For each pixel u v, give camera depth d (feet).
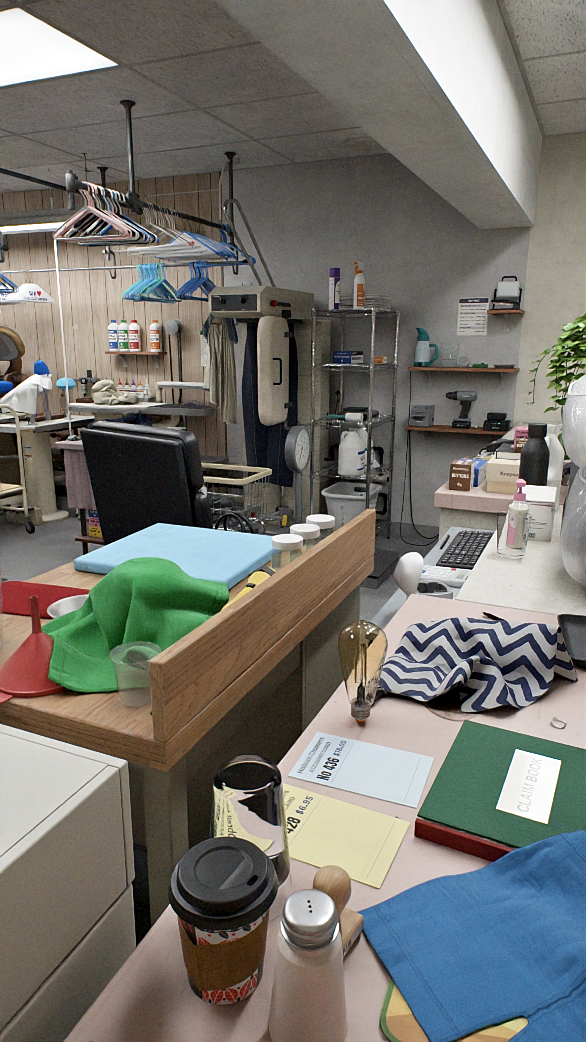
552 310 13.757
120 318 17.859
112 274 17.650
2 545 15.308
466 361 14.086
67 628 3.284
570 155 13.033
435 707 3.125
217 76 10.140
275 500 16.337
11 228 15.739
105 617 3.237
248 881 1.879
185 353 17.328
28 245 18.487
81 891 1.819
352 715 2.989
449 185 9.992
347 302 14.150
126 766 1.944
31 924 1.656
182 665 2.662
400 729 2.953
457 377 14.792
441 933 1.921
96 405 16.464
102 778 1.869
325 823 2.373
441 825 2.292
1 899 1.556
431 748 2.817
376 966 1.843
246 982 1.738
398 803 2.478
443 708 3.116
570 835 2.173
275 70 9.900
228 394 14.796
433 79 5.944
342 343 15.289
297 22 4.889
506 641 3.397
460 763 2.602
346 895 1.807
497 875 2.138
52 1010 1.764
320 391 15.239
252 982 1.756
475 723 2.873
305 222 15.340
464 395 14.366
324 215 15.136
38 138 13.373
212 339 14.675
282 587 3.473
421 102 6.514
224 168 15.589
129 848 2.003
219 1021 1.695
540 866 2.119
